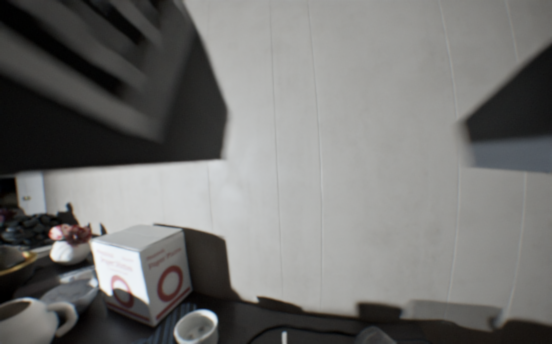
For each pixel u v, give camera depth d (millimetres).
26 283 434
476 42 290
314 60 394
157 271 392
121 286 372
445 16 304
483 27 282
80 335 300
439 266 334
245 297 478
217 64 469
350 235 391
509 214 288
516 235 283
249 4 434
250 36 437
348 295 396
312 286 421
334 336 335
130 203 607
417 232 348
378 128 364
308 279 423
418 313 348
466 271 317
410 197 350
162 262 411
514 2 256
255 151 447
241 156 458
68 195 791
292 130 418
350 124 380
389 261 367
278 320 393
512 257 286
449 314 327
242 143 456
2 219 513
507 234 289
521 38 260
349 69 373
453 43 304
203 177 496
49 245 647
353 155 382
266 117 434
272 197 439
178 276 458
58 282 468
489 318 299
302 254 425
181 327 330
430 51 320
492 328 297
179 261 470
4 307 234
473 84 299
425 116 333
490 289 300
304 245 422
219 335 348
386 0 337
